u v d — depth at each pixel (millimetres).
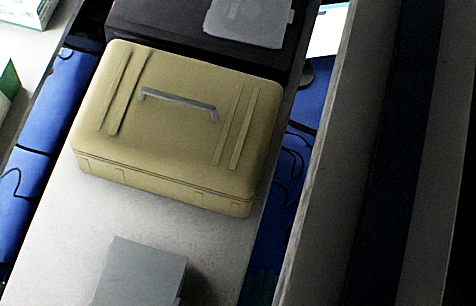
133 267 1012
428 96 600
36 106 1890
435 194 587
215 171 1002
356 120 613
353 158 596
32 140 1844
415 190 560
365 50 646
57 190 1107
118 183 1121
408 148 576
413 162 571
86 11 1784
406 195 557
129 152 1007
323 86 2033
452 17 673
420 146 578
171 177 1029
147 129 1023
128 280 1002
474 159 2957
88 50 1485
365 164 594
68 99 1906
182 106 1044
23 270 1045
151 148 1010
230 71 1079
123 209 1102
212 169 1003
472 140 2592
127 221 1094
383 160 569
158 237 1087
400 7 673
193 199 1087
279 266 1786
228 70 1079
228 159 1011
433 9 644
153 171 1028
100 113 1027
